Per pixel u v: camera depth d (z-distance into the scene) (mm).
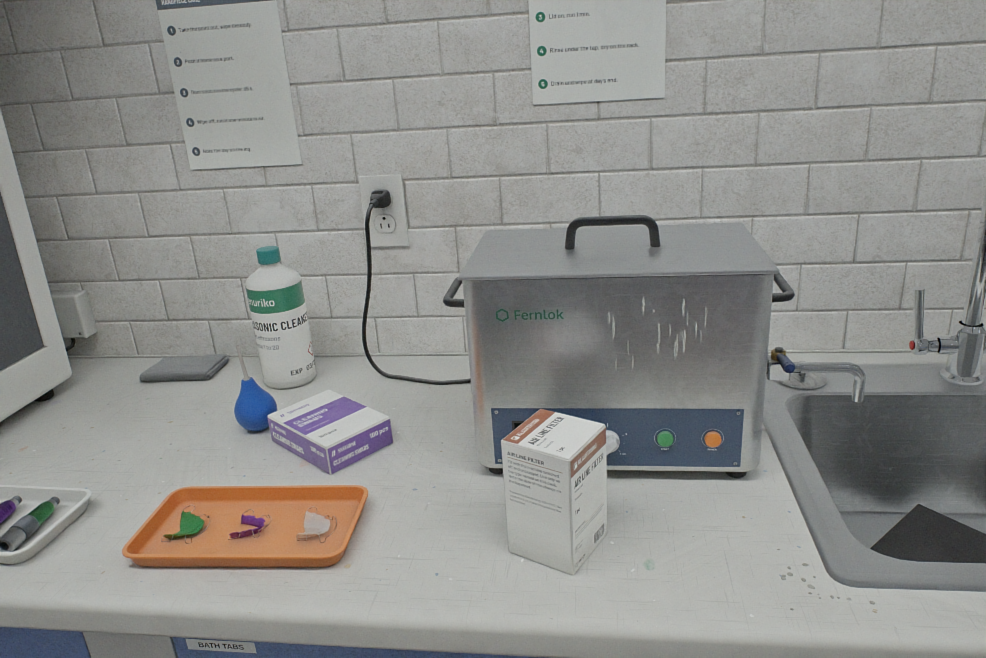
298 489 851
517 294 785
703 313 766
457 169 1130
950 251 1079
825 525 751
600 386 812
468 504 832
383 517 819
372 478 896
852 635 616
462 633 662
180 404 1129
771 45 1010
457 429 998
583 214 1130
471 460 921
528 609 670
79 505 845
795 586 675
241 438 1014
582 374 809
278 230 1206
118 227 1242
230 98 1133
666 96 1052
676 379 797
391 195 1153
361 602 693
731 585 682
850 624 628
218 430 1040
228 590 720
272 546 778
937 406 1009
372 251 1198
